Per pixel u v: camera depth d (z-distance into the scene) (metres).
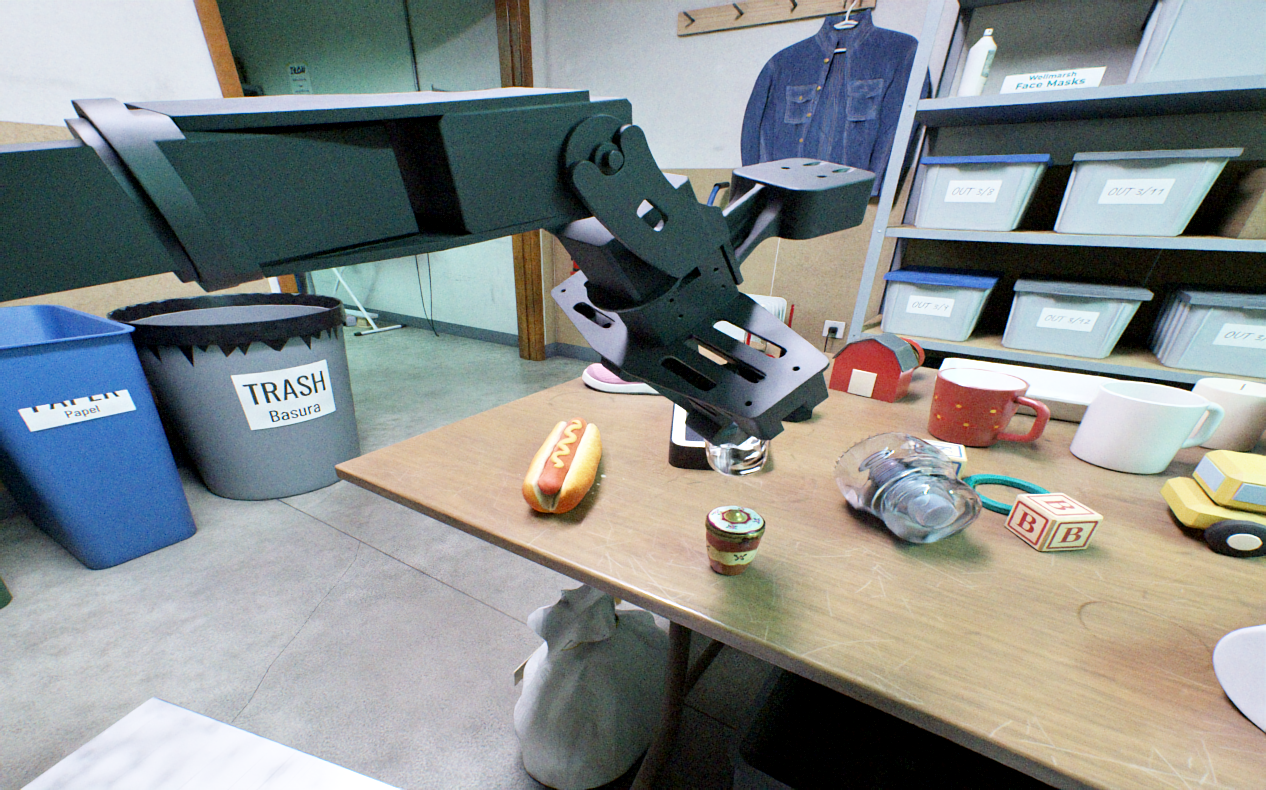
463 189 0.142
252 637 1.194
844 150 2.107
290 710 1.030
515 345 3.530
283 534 1.552
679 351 0.242
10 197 0.095
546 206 0.160
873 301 2.329
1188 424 0.545
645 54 2.402
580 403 0.736
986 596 0.390
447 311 3.742
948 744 0.961
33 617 1.242
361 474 0.536
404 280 3.844
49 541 1.504
